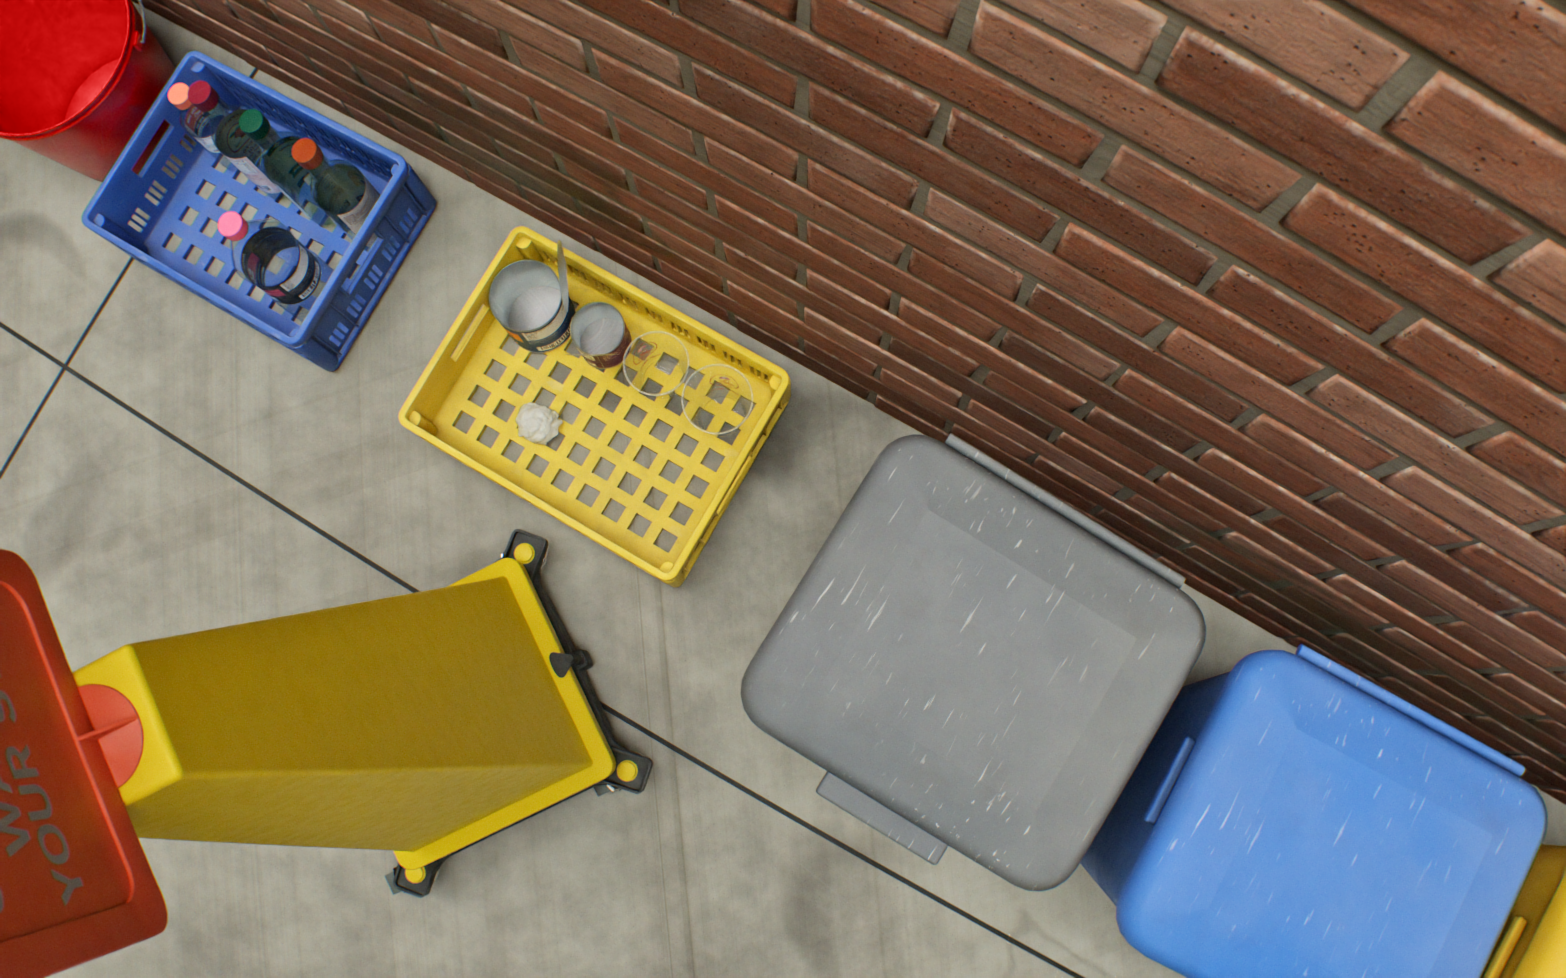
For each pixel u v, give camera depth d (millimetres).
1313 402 997
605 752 1628
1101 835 1542
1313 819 1214
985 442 1685
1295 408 1023
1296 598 1547
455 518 1823
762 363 1728
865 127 983
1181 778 1264
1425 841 1209
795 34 894
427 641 1273
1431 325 781
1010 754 1227
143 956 1734
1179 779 1268
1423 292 748
